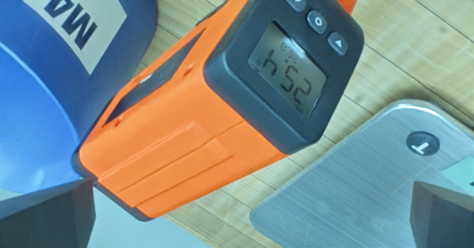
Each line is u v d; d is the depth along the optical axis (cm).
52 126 40.8
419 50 33.5
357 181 40.4
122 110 23.6
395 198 40.2
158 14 38.6
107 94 33.5
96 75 32.1
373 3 32.4
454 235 11.7
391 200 40.5
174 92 20.4
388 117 35.3
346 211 43.2
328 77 21.0
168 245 58.0
